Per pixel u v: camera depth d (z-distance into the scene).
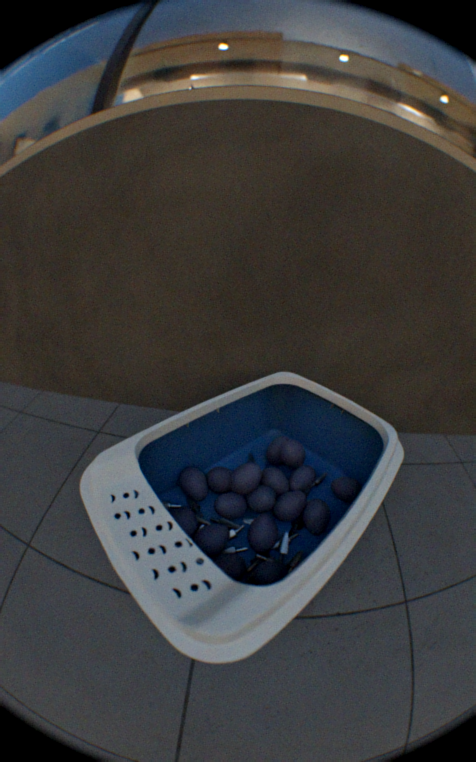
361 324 0.580
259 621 0.185
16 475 0.462
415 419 0.720
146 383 0.733
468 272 0.447
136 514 0.300
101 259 0.535
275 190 0.431
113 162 0.387
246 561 0.402
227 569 0.332
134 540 0.268
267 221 0.473
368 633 0.256
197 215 0.474
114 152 0.370
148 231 0.497
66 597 0.265
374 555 0.403
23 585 0.242
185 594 0.215
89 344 0.675
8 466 0.476
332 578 0.369
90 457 0.575
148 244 0.515
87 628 0.227
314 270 0.524
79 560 0.341
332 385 0.682
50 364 0.729
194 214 0.473
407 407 0.698
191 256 0.529
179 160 0.397
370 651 0.222
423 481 0.569
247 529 0.463
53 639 0.176
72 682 0.111
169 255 0.529
